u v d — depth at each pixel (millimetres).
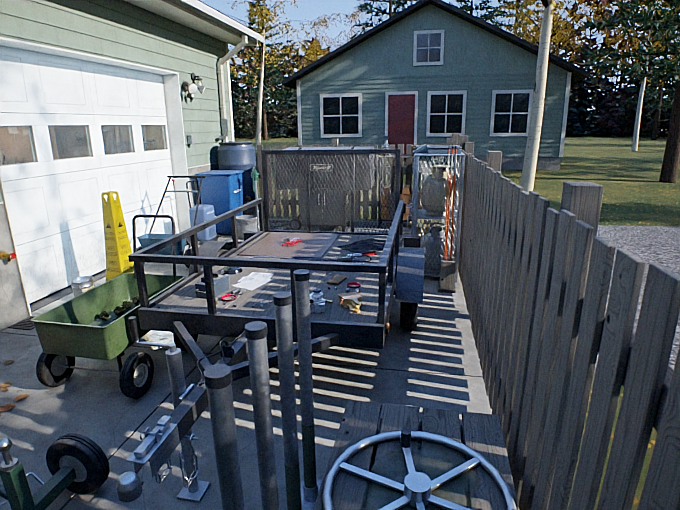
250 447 1998
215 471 1853
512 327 1747
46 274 3851
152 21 4883
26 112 3564
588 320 959
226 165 6324
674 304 637
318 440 2039
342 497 1296
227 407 862
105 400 2355
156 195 5474
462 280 3821
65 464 1703
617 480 774
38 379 2375
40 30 3426
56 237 3948
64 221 4032
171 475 1830
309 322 1490
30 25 3331
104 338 2192
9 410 2258
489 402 2180
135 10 4581
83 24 3876
